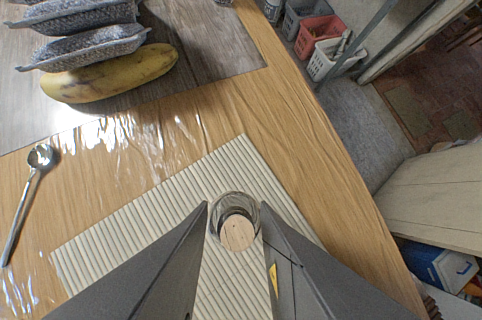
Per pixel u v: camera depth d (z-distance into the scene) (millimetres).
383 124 1401
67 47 112
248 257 148
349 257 160
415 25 932
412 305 153
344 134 1326
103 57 128
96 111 171
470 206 612
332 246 161
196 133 177
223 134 180
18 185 144
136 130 171
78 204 146
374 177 1255
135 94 180
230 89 195
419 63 1699
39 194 144
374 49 1233
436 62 1753
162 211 151
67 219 142
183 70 195
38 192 144
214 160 168
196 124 179
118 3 117
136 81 163
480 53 1980
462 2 721
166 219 149
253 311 137
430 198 804
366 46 1281
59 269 129
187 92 188
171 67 186
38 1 115
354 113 1394
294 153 182
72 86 140
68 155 157
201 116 182
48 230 137
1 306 117
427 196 830
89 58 124
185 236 52
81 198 148
